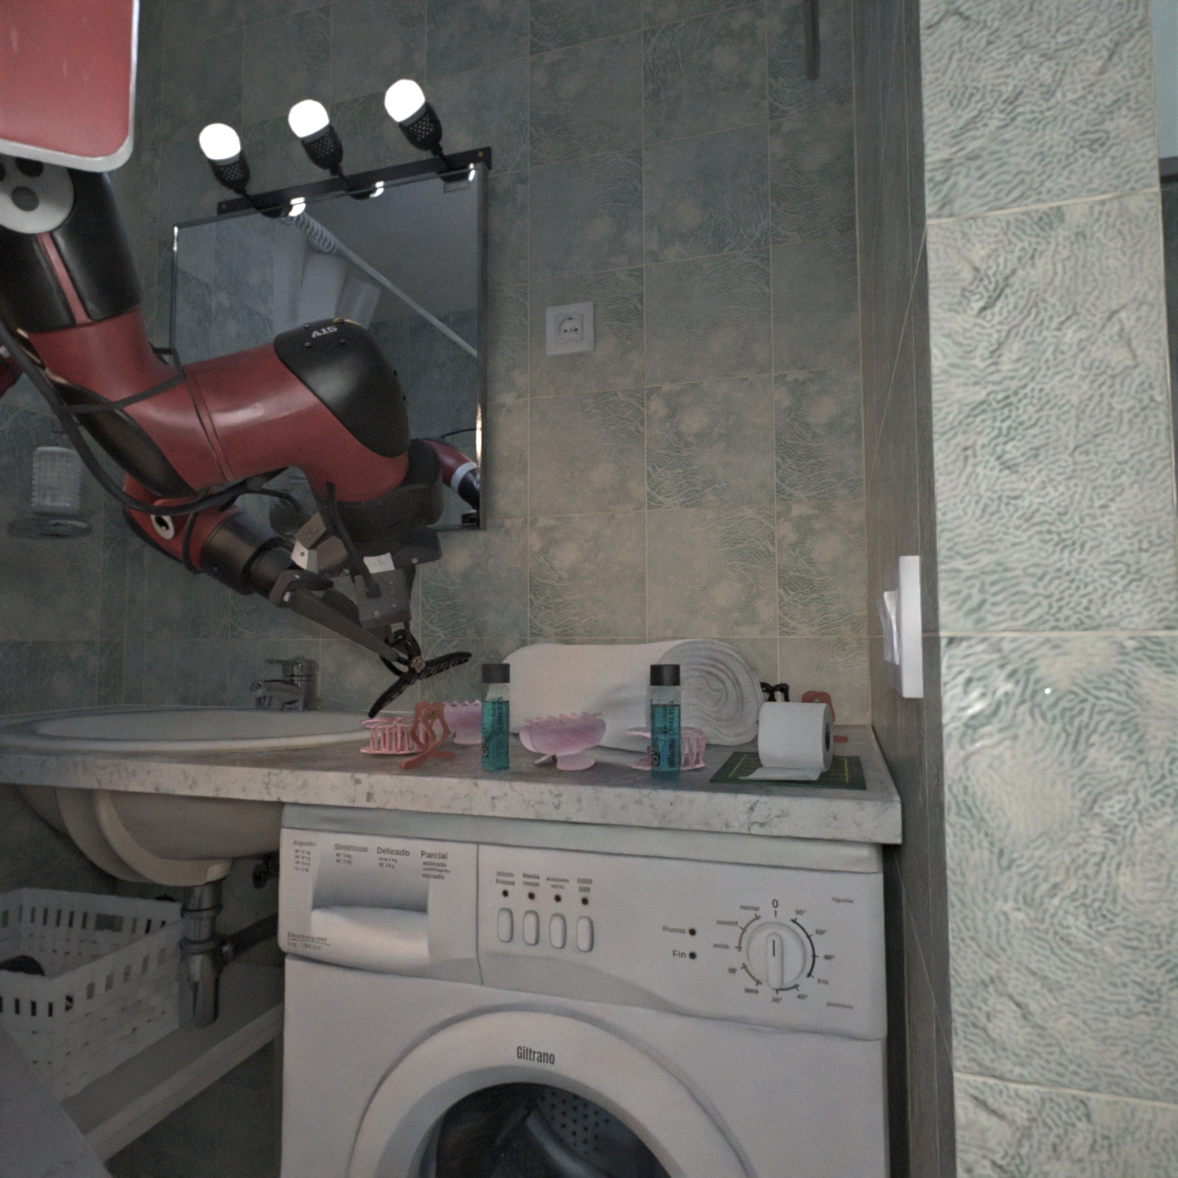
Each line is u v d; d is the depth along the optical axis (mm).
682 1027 692
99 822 926
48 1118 411
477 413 1334
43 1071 934
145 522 867
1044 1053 355
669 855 691
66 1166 373
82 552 1490
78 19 235
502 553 1343
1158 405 357
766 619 1206
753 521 1220
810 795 640
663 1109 667
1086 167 371
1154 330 359
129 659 1569
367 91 1481
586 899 709
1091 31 374
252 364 538
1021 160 380
